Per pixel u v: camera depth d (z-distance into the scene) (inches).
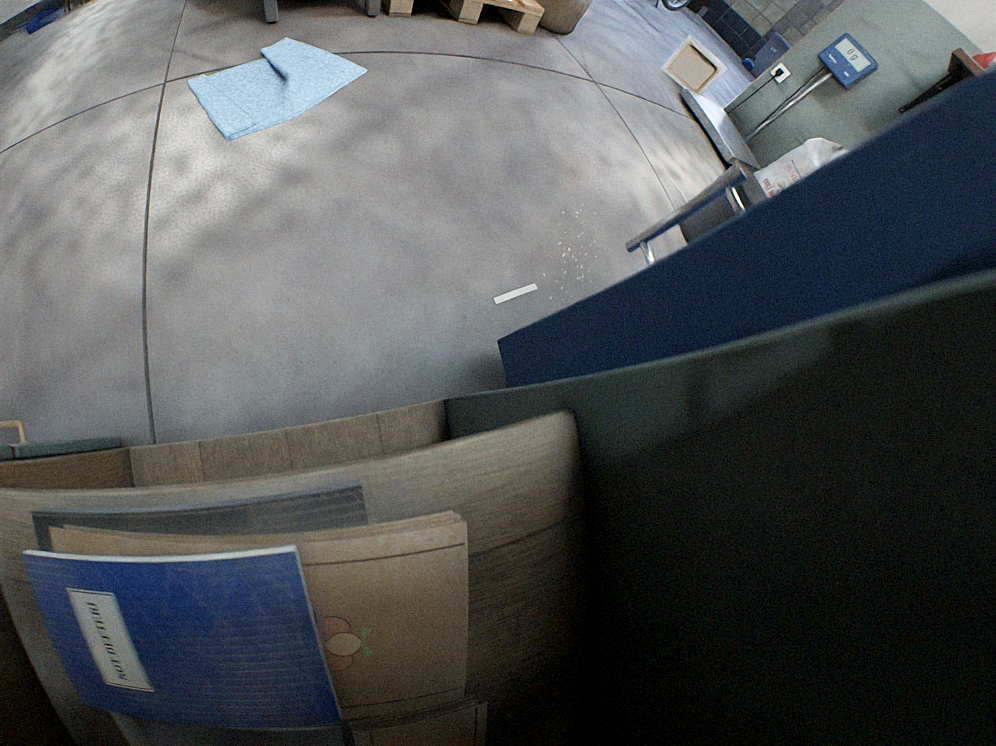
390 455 8.31
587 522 7.47
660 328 7.36
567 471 7.80
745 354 3.09
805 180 2.06
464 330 22.63
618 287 8.87
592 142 27.84
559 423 8.09
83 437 20.30
